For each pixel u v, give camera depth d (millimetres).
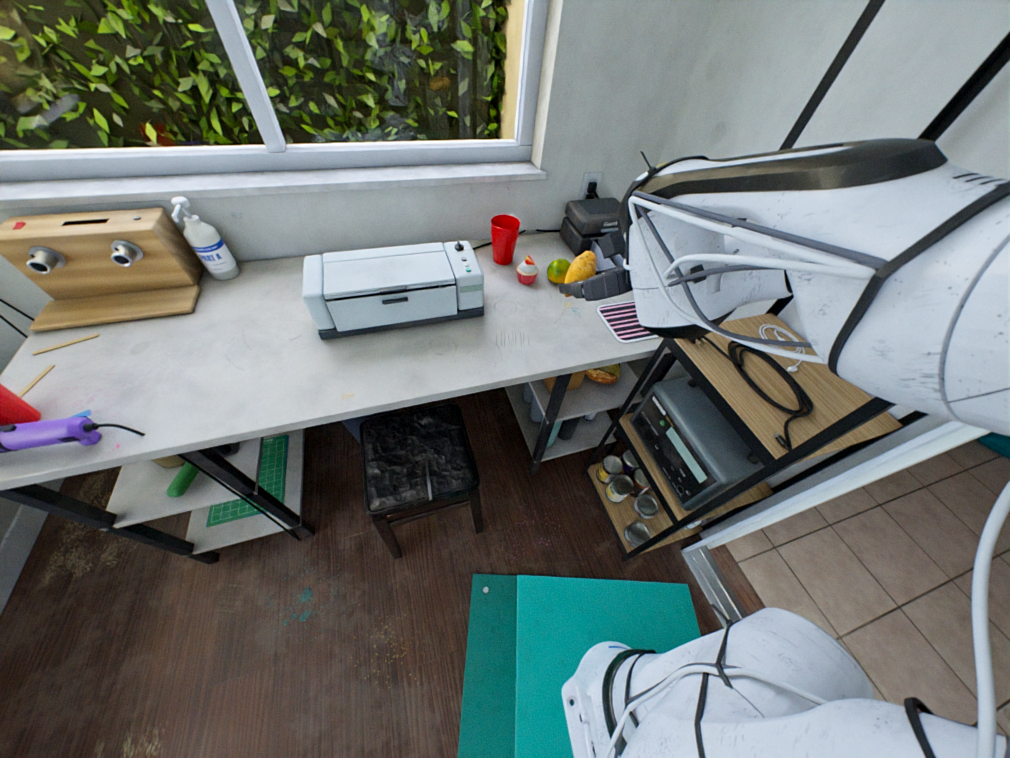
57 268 799
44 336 794
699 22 921
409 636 1102
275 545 1234
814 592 1268
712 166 286
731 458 814
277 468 1262
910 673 1138
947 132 588
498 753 947
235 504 1175
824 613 1228
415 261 852
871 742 189
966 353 142
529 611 626
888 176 176
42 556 1162
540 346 892
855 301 179
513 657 1078
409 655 1073
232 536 1116
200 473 935
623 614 633
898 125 640
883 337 169
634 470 1356
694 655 368
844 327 184
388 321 851
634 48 922
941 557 1382
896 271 158
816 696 265
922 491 1560
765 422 680
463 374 815
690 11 897
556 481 1461
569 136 1043
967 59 554
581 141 1065
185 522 1259
